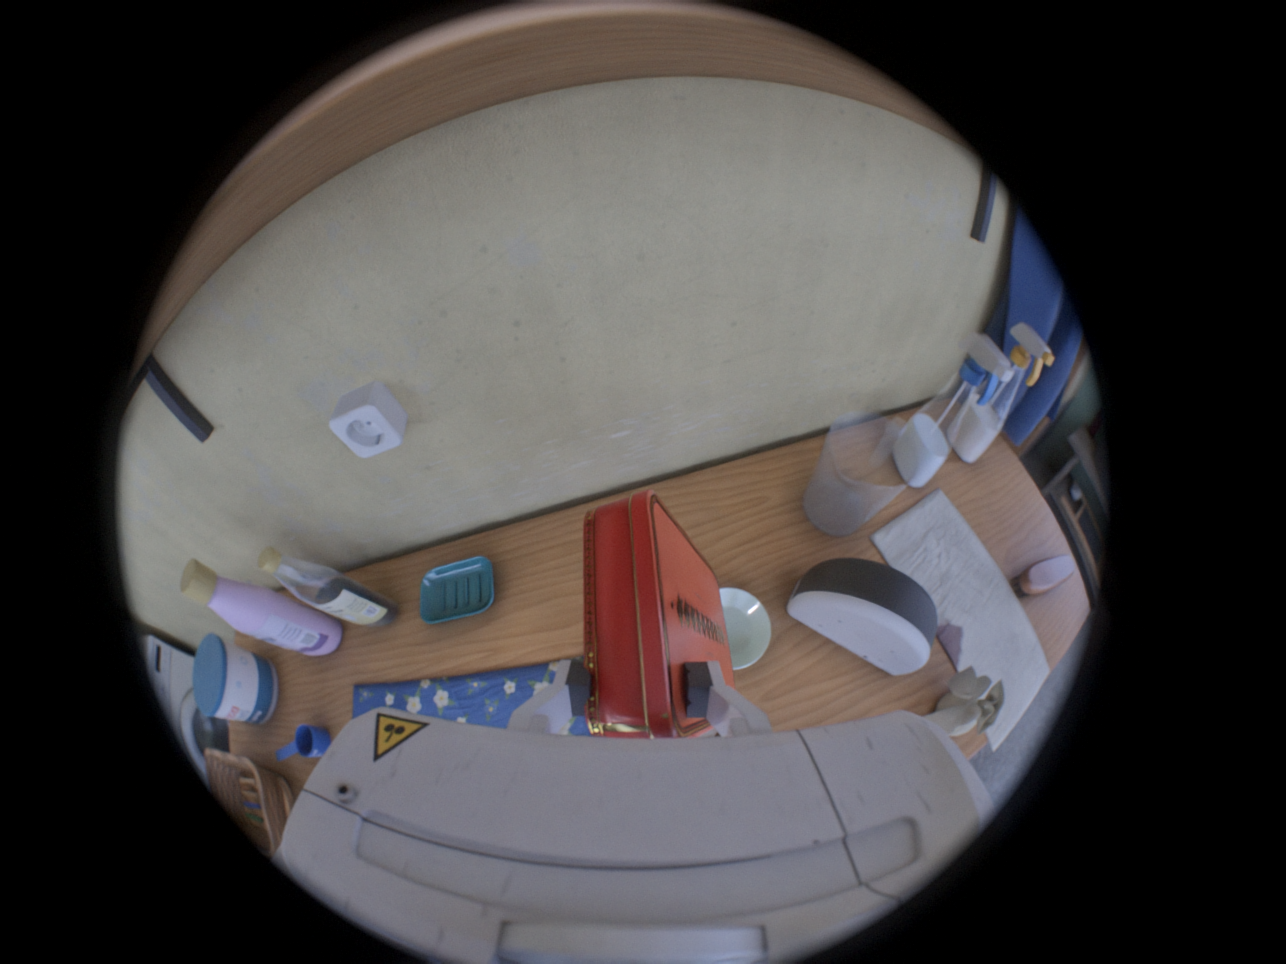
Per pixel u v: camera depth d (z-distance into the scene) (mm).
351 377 306
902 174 224
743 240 289
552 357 355
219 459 310
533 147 196
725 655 237
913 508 452
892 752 72
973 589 366
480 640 458
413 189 196
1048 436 1160
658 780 78
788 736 87
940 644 347
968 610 354
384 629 485
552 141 195
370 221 203
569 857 58
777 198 256
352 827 55
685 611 168
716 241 287
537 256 268
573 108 177
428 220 219
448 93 76
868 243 299
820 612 354
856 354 443
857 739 80
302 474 381
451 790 73
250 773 334
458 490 490
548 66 78
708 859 56
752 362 421
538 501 559
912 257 315
